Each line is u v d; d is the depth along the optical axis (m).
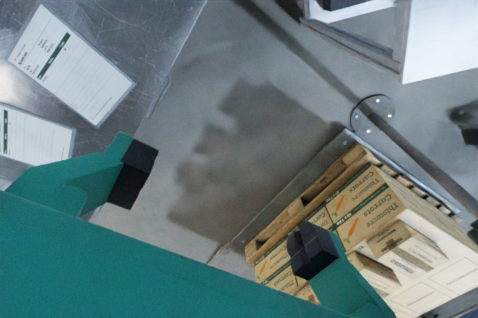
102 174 0.074
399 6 0.536
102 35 0.550
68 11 0.525
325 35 1.014
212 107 1.609
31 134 0.667
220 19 1.353
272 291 0.062
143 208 2.052
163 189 1.951
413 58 0.549
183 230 2.188
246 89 1.551
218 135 1.713
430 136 1.732
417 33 0.524
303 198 1.924
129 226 2.157
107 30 0.545
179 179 1.903
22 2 0.516
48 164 0.064
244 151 1.781
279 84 1.537
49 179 0.061
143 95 0.620
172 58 0.576
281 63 1.473
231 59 1.459
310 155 1.803
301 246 0.116
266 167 1.853
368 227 1.393
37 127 0.657
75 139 0.681
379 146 1.770
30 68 0.580
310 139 1.736
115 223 2.137
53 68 0.580
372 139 1.740
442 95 1.582
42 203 0.056
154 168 1.849
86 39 0.552
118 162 0.078
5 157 0.704
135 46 0.562
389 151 1.792
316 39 1.408
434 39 0.530
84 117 0.644
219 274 0.057
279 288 1.738
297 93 1.567
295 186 1.891
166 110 1.617
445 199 1.974
